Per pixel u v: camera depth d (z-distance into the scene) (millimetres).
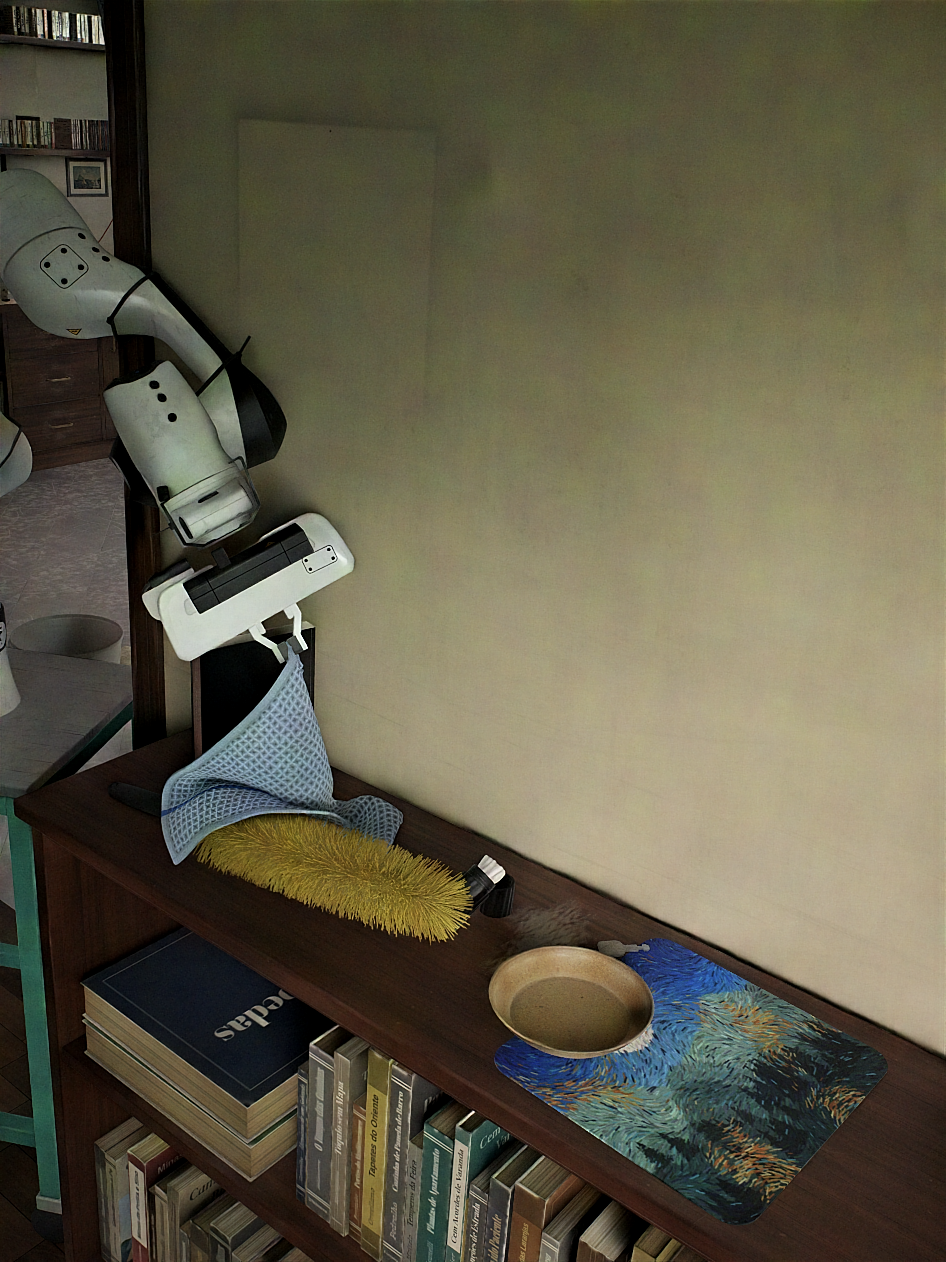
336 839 1237
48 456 5537
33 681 1806
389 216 1279
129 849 1334
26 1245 1807
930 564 1018
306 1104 1287
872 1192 958
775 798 1167
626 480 1181
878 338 997
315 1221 1319
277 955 1182
